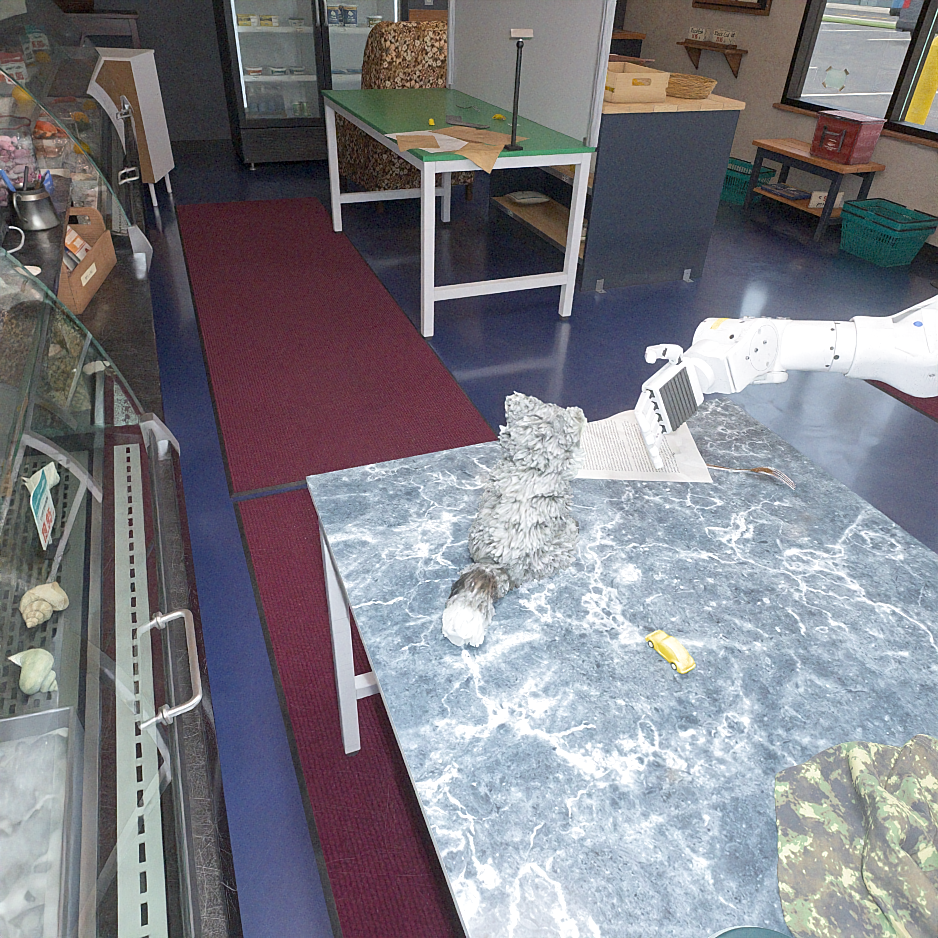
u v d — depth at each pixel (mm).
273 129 5207
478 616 838
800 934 603
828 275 4007
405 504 1065
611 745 750
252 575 1911
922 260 4287
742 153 5446
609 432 1250
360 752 1497
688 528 1046
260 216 4447
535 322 3327
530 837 668
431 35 4074
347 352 2987
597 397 2775
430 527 1024
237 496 2186
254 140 5199
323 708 1580
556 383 2854
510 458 928
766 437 1259
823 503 1108
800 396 2847
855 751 720
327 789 1428
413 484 1106
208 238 4076
